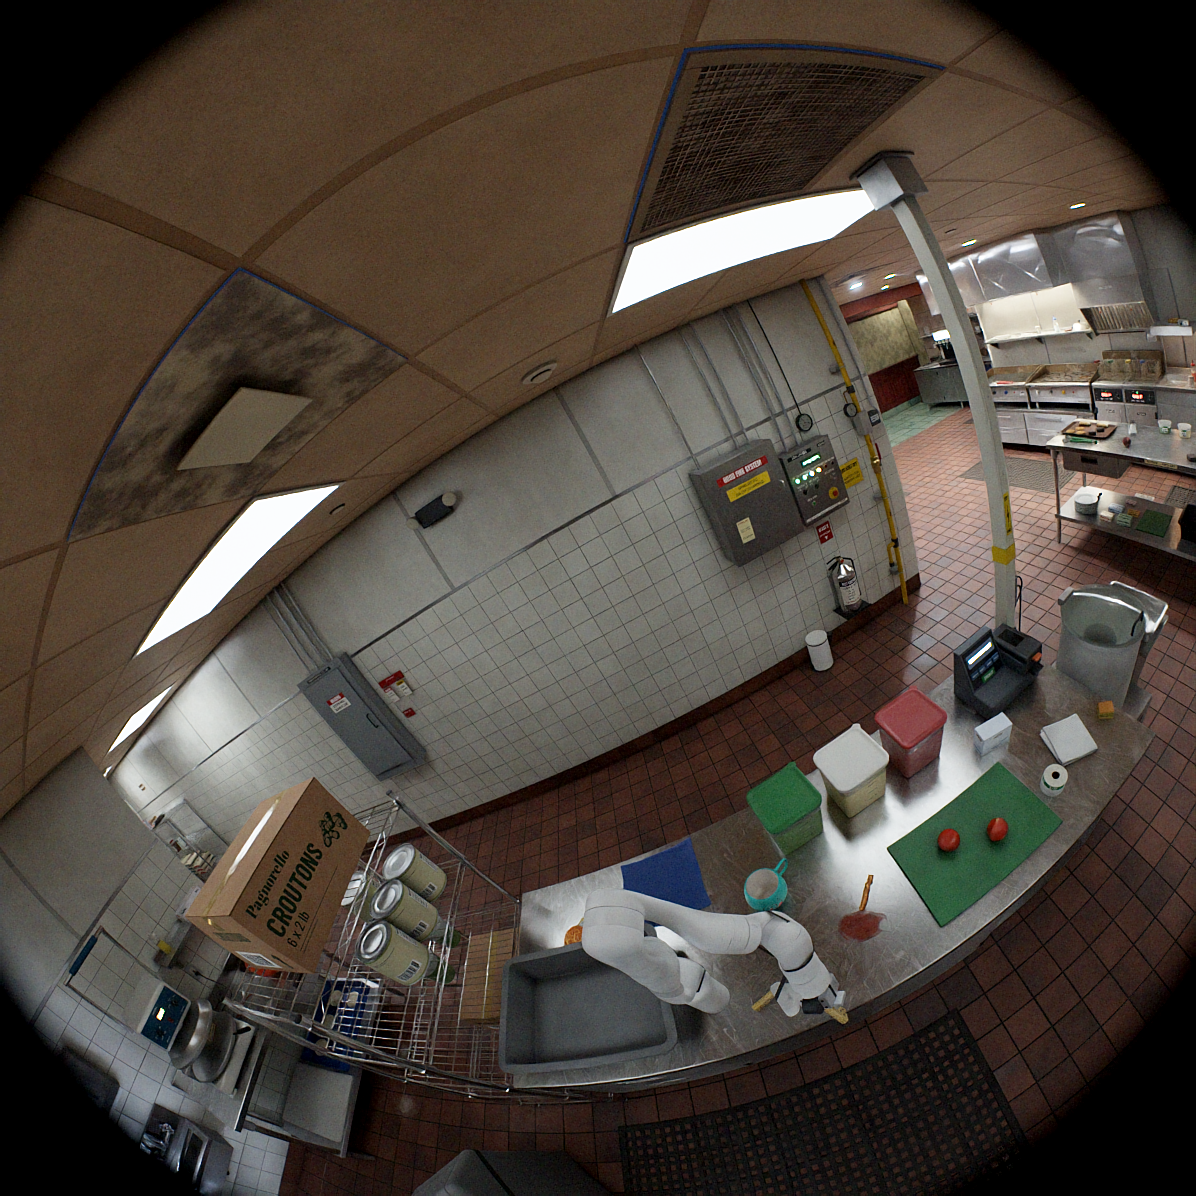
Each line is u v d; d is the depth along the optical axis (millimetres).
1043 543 2153
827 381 2281
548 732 3037
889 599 2857
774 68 231
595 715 3008
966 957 801
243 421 551
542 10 119
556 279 830
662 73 242
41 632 376
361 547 2473
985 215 1029
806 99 302
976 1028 532
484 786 3199
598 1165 649
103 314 154
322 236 313
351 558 2491
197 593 1191
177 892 1296
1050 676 847
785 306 2101
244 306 325
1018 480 2939
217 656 2656
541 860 2575
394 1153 708
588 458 2397
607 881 1275
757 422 2367
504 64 181
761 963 774
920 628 2492
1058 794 582
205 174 126
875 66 186
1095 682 715
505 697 2910
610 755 3142
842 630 2914
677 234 811
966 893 590
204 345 327
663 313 1661
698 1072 762
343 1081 1016
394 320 629
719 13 136
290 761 3051
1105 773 496
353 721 2743
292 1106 788
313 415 780
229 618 2141
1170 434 804
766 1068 869
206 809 3317
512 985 915
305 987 1280
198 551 901
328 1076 1039
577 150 376
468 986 1196
